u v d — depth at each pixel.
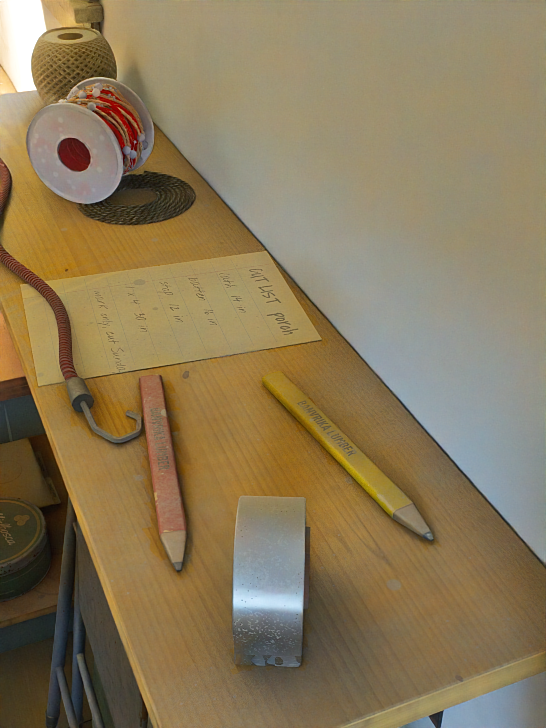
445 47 0.500
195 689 0.451
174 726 0.435
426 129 0.535
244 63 0.767
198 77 0.881
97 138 0.833
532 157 0.453
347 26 0.594
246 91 0.776
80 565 1.457
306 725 0.436
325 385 0.650
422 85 0.529
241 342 0.691
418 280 0.580
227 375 0.659
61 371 0.650
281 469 0.580
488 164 0.487
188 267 0.781
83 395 0.618
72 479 0.571
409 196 0.568
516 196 0.471
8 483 2.000
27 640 1.783
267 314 0.722
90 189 0.864
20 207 0.872
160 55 0.977
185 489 0.565
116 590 0.501
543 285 0.466
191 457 0.588
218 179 0.891
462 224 0.522
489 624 0.484
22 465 2.047
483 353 0.530
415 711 0.453
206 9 0.822
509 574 0.512
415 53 0.528
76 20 1.148
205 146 0.906
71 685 1.811
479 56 0.474
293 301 0.738
